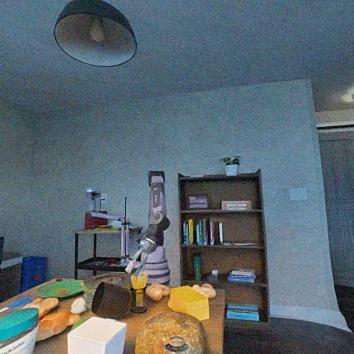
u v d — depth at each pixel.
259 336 1.898
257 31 1.766
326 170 3.226
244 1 1.496
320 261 2.204
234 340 1.849
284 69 2.290
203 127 2.648
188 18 1.632
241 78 2.457
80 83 2.480
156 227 0.855
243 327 2.030
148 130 2.799
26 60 2.047
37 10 1.552
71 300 0.877
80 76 2.344
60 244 2.864
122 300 0.713
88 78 2.387
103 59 1.021
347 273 2.993
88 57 0.999
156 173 1.101
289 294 2.226
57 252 2.860
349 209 3.095
